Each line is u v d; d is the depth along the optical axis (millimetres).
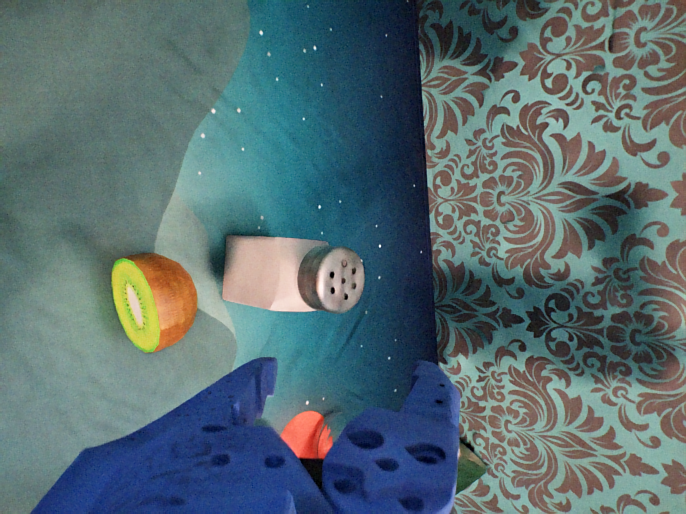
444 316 528
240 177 355
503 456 510
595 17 376
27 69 260
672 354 384
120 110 294
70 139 277
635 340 401
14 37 255
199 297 339
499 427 507
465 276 500
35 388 273
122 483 78
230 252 344
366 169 445
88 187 285
